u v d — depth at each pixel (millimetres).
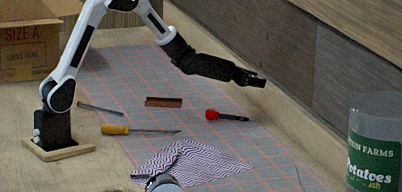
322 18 2353
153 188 2079
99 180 2306
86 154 2449
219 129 2624
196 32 3227
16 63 2934
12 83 2940
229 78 2592
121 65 3120
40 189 2251
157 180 2084
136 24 3779
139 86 2935
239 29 2927
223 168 2382
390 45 2057
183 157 2439
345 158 2288
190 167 2383
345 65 2300
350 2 2210
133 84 2951
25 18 3208
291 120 2565
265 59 2759
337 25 2281
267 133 2604
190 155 2452
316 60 2447
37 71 2965
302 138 2509
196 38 3233
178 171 2360
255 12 2797
